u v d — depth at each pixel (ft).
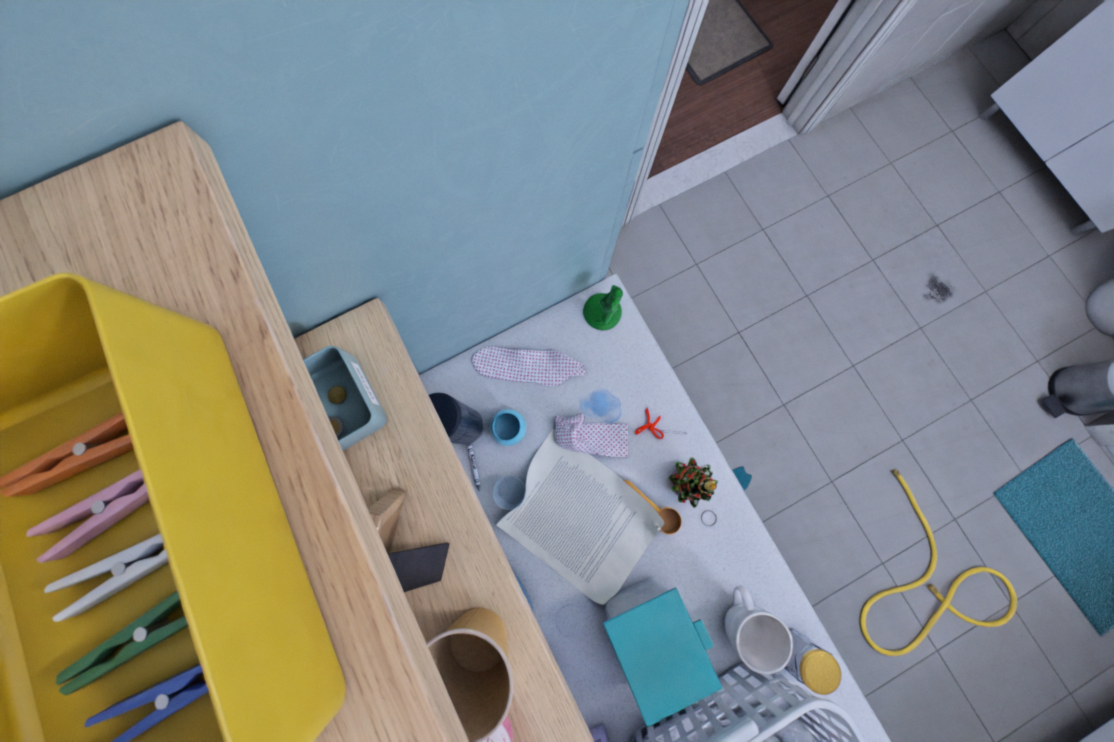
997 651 5.506
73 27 0.705
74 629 0.713
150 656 0.706
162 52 0.789
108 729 0.687
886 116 6.857
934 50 6.491
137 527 0.741
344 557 0.737
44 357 0.687
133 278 0.827
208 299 0.819
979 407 6.047
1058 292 6.337
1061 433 5.982
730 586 2.899
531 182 1.709
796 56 7.055
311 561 0.736
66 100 0.784
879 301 6.322
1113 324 6.027
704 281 6.387
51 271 0.830
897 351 6.192
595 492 3.006
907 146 6.764
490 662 1.607
